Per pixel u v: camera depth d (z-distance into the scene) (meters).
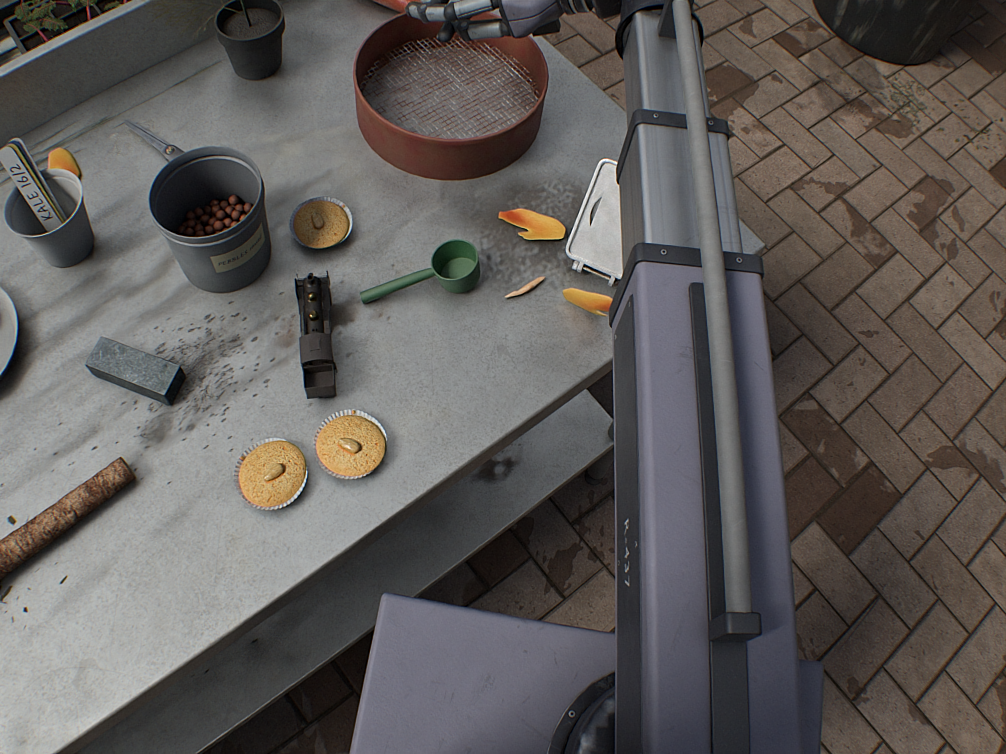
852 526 1.709
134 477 0.751
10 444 0.766
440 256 0.885
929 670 1.574
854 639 1.596
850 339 1.928
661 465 0.483
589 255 0.888
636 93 0.667
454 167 0.938
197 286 0.862
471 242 0.921
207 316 0.849
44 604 0.700
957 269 2.065
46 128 0.953
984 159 2.275
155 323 0.842
